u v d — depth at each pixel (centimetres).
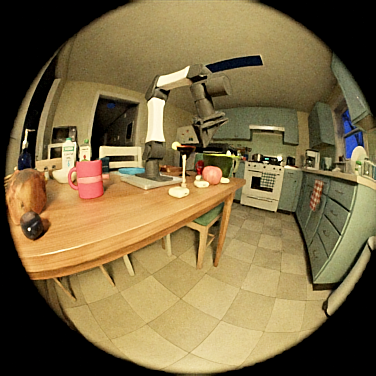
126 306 36.7
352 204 22.1
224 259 93.4
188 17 28.4
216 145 135.7
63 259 5.8
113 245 12.6
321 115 92.3
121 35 34.0
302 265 62.7
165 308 43.5
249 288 58.2
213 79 23.8
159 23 33.0
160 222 19.8
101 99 173.8
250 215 187.2
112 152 84.7
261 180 191.9
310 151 122.2
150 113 42.9
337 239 28.7
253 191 208.4
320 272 31.5
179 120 301.5
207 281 69.3
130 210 20.9
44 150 57.4
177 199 29.8
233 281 67.6
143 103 205.5
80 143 126.5
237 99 211.4
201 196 33.5
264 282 60.4
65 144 35.7
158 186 40.1
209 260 92.6
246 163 211.7
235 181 62.6
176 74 31.8
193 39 64.4
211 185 48.8
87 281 40.4
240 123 237.9
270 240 115.0
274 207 186.1
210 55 92.9
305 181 133.3
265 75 107.9
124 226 15.3
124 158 278.1
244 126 233.8
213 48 78.5
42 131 43.1
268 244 108.3
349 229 20.7
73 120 103.2
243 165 221.8
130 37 43.3
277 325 18.1
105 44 36.3
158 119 42.9
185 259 92.7
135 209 21.6
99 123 336.2
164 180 42.7
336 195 43.7
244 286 61.1
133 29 31.7
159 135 44.1
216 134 277.4
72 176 32.4
